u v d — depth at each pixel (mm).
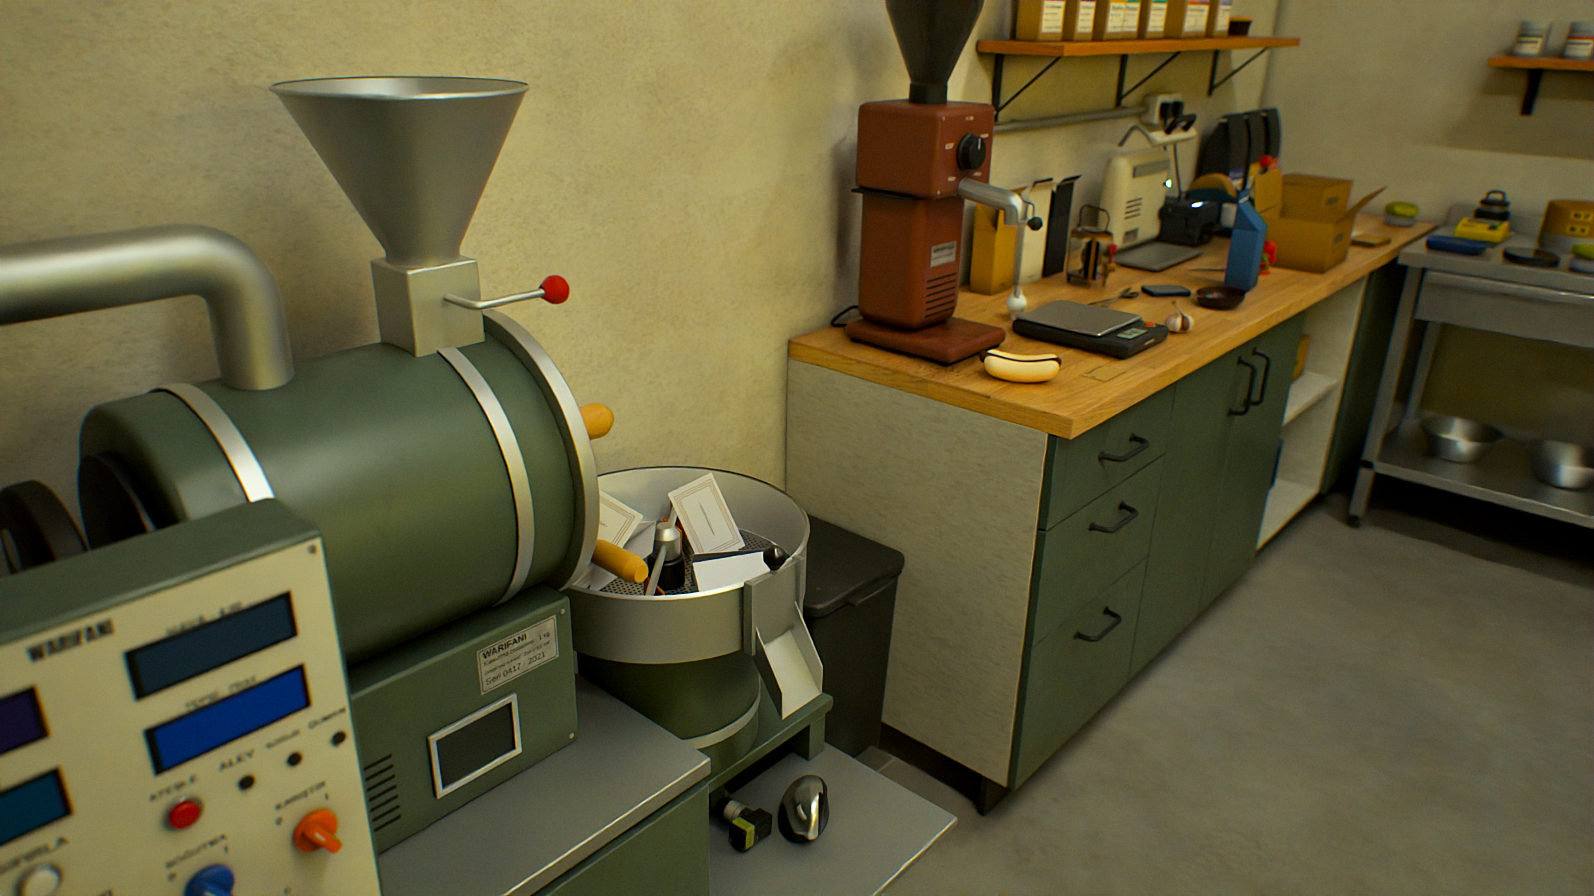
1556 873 2083
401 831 1213
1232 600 3023
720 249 1980
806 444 2241
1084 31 2461
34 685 748
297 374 1117
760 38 1913
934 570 2101
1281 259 2872
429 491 1110
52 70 1151
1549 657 2785
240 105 1300
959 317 2367
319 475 1040
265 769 902
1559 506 3077
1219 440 2499
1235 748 2417
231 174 1313
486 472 1158
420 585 1124
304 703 910
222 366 1072
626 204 1786
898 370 2023
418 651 1195
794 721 1738
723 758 1614
